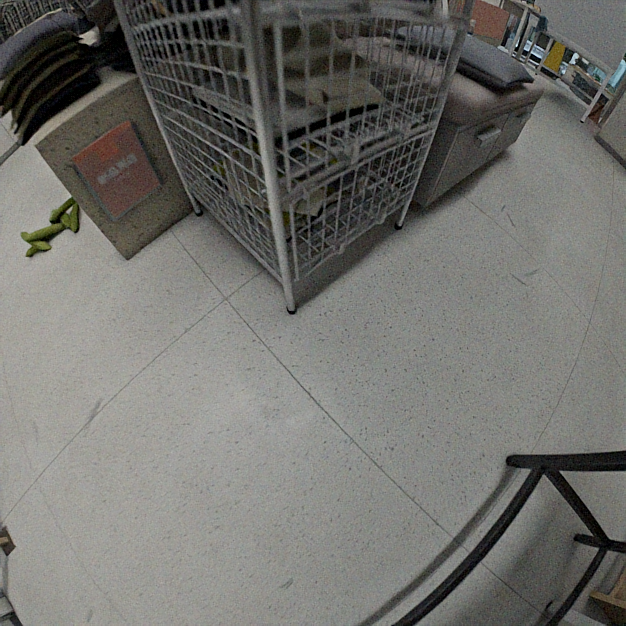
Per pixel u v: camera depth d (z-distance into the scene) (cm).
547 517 45.2
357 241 71.5
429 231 73.6
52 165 34.2
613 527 39.7
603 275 72.1
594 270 72.6
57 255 72.0
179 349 60.7
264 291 66.0
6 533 35.7
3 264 72.5
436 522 47.6
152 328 62.4
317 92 32.6
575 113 154.0
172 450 52.6
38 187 90.7
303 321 63.4
